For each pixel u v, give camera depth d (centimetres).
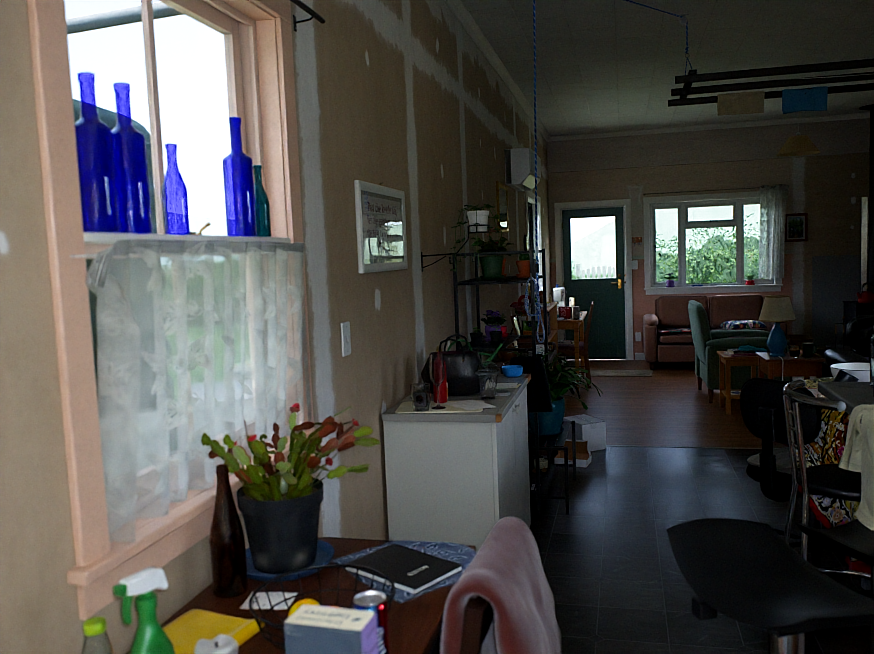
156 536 150.5
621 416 665.6
